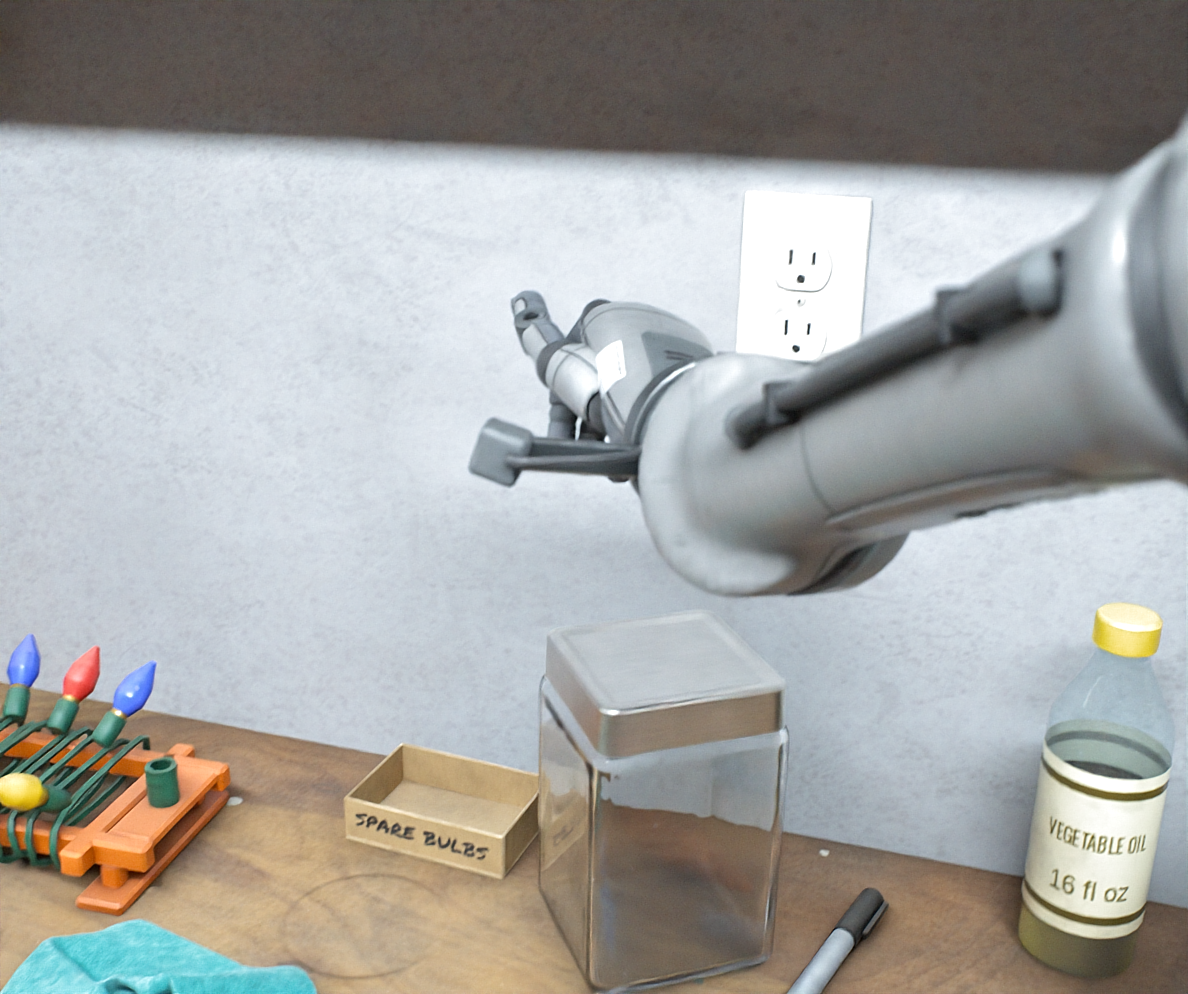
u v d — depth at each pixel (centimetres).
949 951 77.1
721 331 79.1
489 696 92.2
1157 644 70.2
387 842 85.4
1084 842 72.3
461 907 80.2
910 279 74.8
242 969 74.1
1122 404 24.4
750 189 76.0
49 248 91.8
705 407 44.7
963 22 69.9
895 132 72.6
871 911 78.4
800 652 84.0
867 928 77.3
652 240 78.6
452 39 78.6
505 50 77.8
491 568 89.0
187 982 66.4
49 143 89.2
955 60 70.6
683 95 75.5
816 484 37.2
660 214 78.0
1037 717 80.5
